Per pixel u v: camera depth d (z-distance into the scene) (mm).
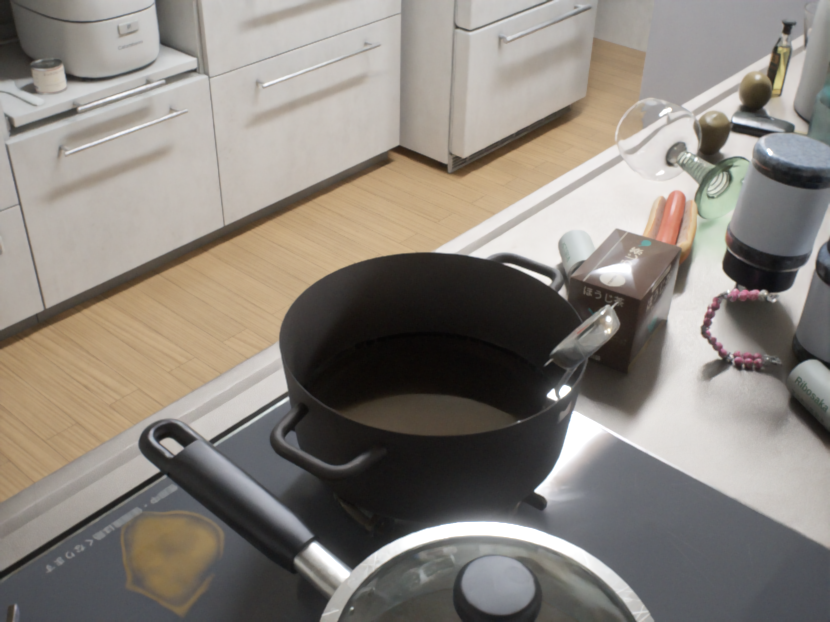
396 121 2946
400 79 2942
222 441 741
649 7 3794
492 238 1012
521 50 2909
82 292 2376
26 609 611
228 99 2419
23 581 628
